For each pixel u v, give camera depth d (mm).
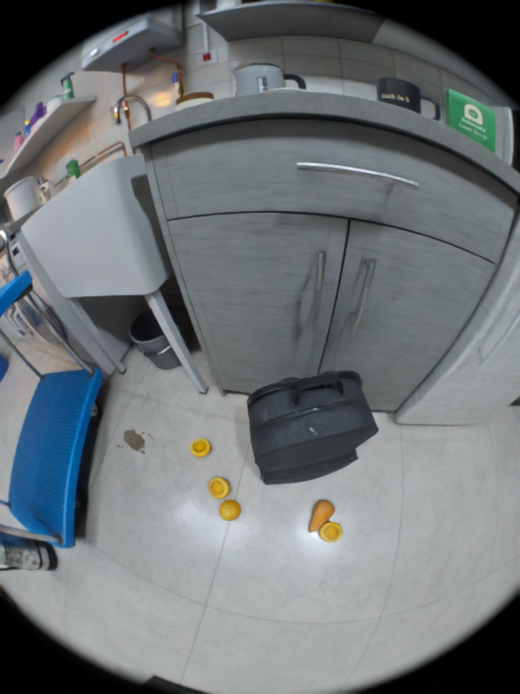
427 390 515
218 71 296
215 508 583
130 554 431
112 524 501
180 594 350
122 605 255
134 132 185
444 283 301
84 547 398
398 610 216
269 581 402
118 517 525
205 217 328
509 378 360
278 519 552
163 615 268
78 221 318
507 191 110
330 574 398
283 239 337
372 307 396
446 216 213
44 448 504
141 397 885
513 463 428
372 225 276
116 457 691
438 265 282
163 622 243
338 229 299
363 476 616
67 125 349
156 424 797
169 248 389
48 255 408
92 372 744
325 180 243
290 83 331
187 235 361
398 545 416
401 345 449
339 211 276
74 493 446
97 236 353
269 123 188
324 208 279
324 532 483
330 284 383
